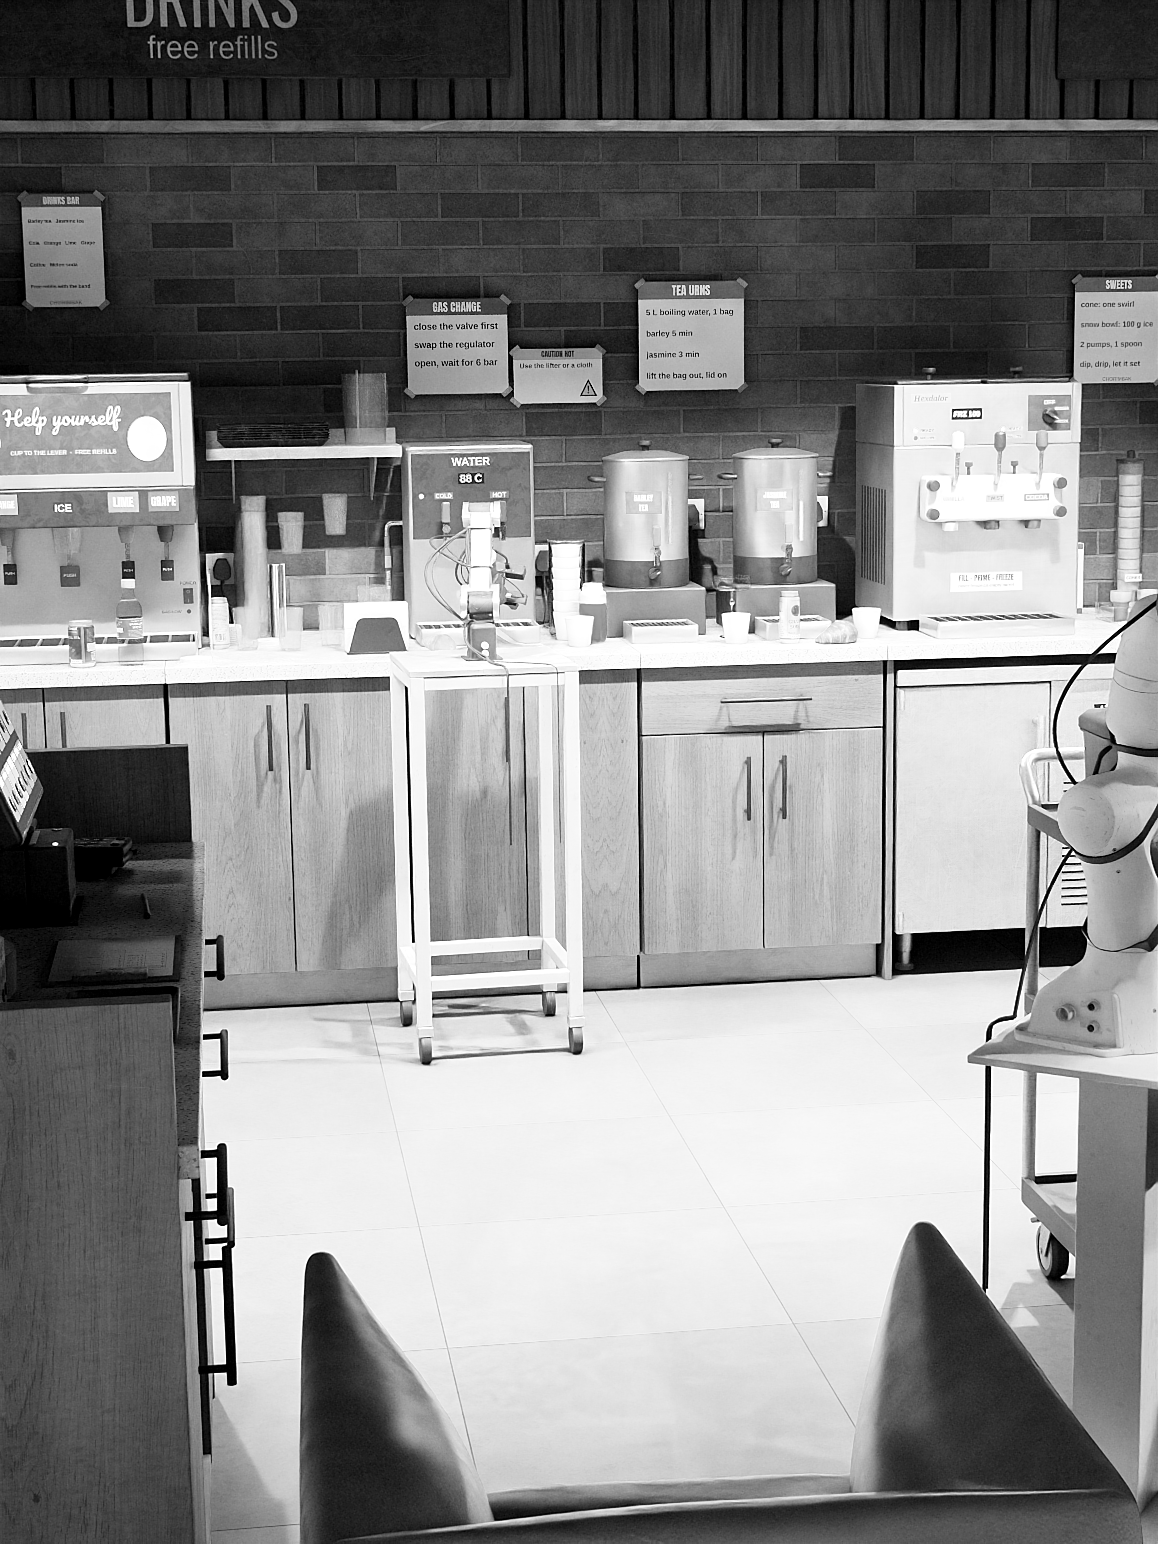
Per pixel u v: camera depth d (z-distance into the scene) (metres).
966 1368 2.346
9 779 2.955
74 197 6.657
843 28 6.888
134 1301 2.357
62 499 6.239
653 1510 2.038
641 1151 5.212
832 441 7.093
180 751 3.827
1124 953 3.407
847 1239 4.682
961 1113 5.439
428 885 5.804
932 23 6.921
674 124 6.854
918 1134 5.299
